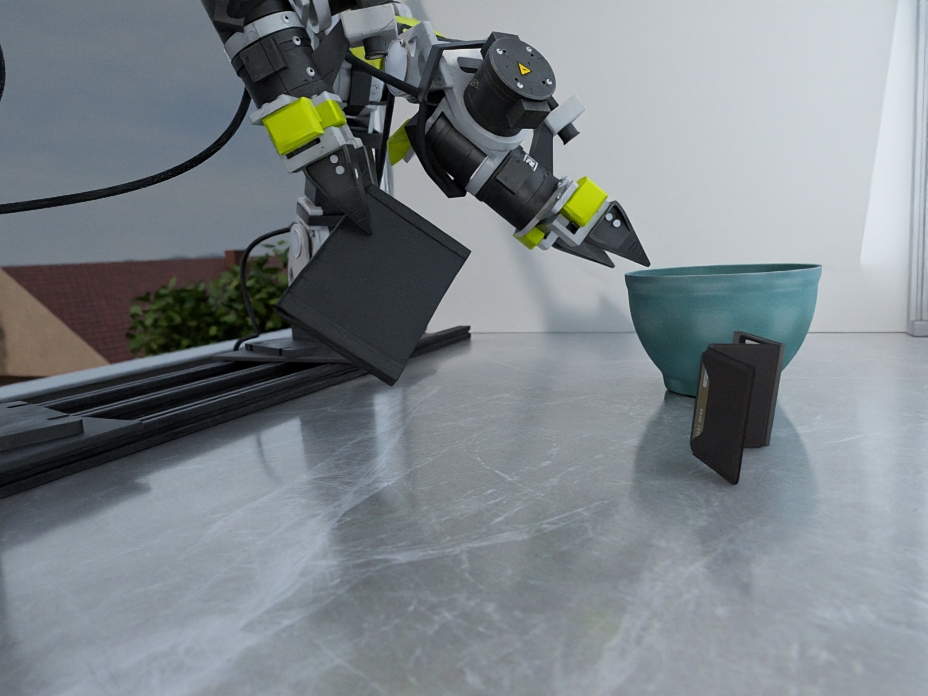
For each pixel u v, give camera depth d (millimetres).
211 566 310
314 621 258
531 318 1089
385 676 222
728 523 325
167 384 724
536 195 556
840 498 348
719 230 956
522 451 459
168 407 630
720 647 227
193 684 223
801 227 913
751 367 361
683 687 208
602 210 524
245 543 333
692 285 537
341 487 407
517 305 1096
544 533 326
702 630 238
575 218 508
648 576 278
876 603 249
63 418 476
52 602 284
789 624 239
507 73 488
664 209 982
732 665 218
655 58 959
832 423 484
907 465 391
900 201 863
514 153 554
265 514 370
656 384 648
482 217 1100
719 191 949
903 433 452
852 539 301
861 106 866
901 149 855
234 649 242
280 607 270
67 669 236
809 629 235
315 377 706
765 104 910
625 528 326
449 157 554
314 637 247
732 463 374
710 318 538
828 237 902
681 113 955
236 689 219
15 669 237
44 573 312
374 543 325
